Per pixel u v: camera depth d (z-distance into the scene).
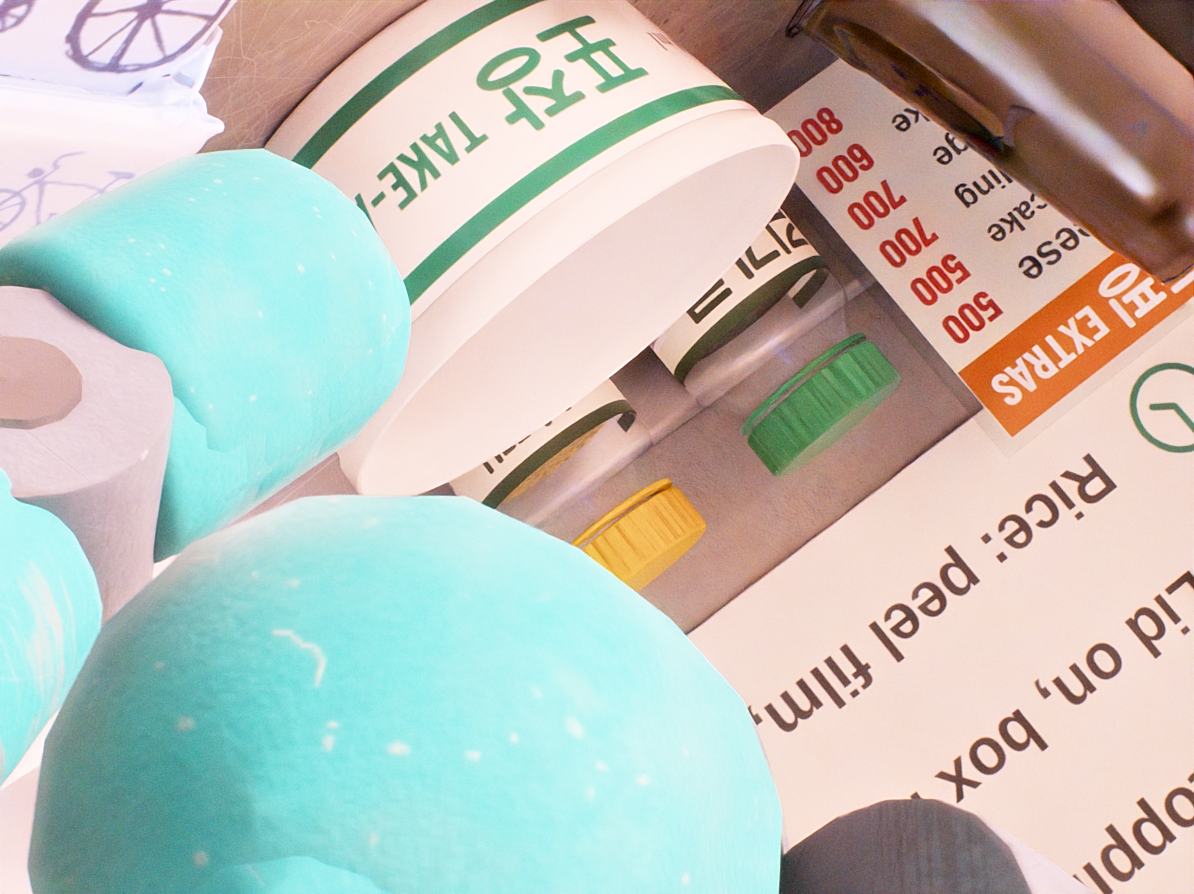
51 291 0.104
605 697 0.052
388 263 0.117
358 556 0.052
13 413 0.096
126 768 0.051
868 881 0.072
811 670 0.693
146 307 0.103
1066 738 0.692
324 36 0.425
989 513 0.712
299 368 0.109
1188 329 0.734
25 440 0.096
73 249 0.104
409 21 0.440
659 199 0.540
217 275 0.106
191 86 0.370
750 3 0.601
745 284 0.619
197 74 0.369
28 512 0.093
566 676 0.051
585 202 0.419
